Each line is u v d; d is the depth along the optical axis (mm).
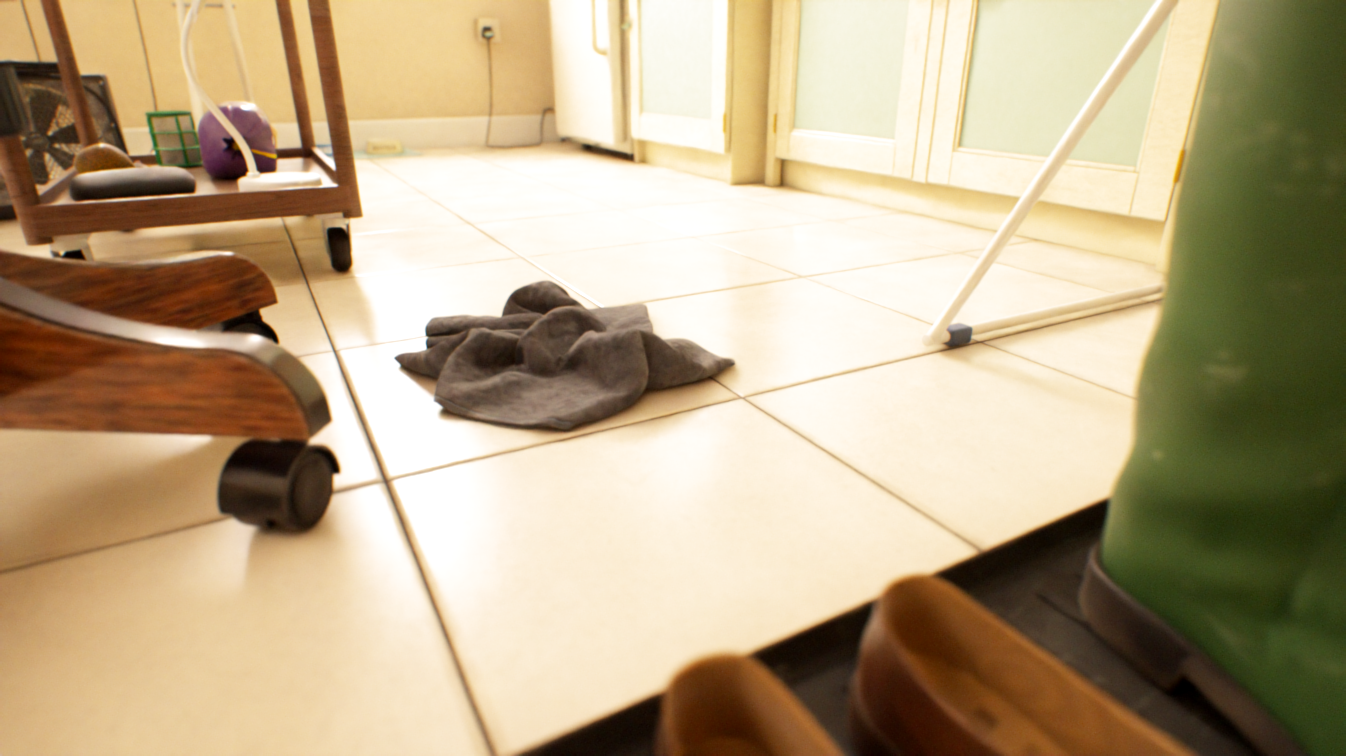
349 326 1004
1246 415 349
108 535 559
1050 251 1399
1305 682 341
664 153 2532
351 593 497
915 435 706
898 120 1693
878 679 345
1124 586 428
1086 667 423
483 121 3243
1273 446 343
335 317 1040
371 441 700
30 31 2445
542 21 3237
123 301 709
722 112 2097
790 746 319
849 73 1806
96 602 489
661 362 791
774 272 1260
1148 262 1310
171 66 2689
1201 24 1136
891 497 606
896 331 981
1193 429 375
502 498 605
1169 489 388
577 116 2858
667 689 301
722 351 914
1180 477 382
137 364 538
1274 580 352
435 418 742
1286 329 327
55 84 1660
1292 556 347
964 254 1383
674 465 654
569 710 407
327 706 409
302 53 2863
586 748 363
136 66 2643
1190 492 377
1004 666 357
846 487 620
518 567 522
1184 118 1180
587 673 431
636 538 554
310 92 2918
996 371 853
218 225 1638
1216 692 377
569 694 417
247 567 523
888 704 339
